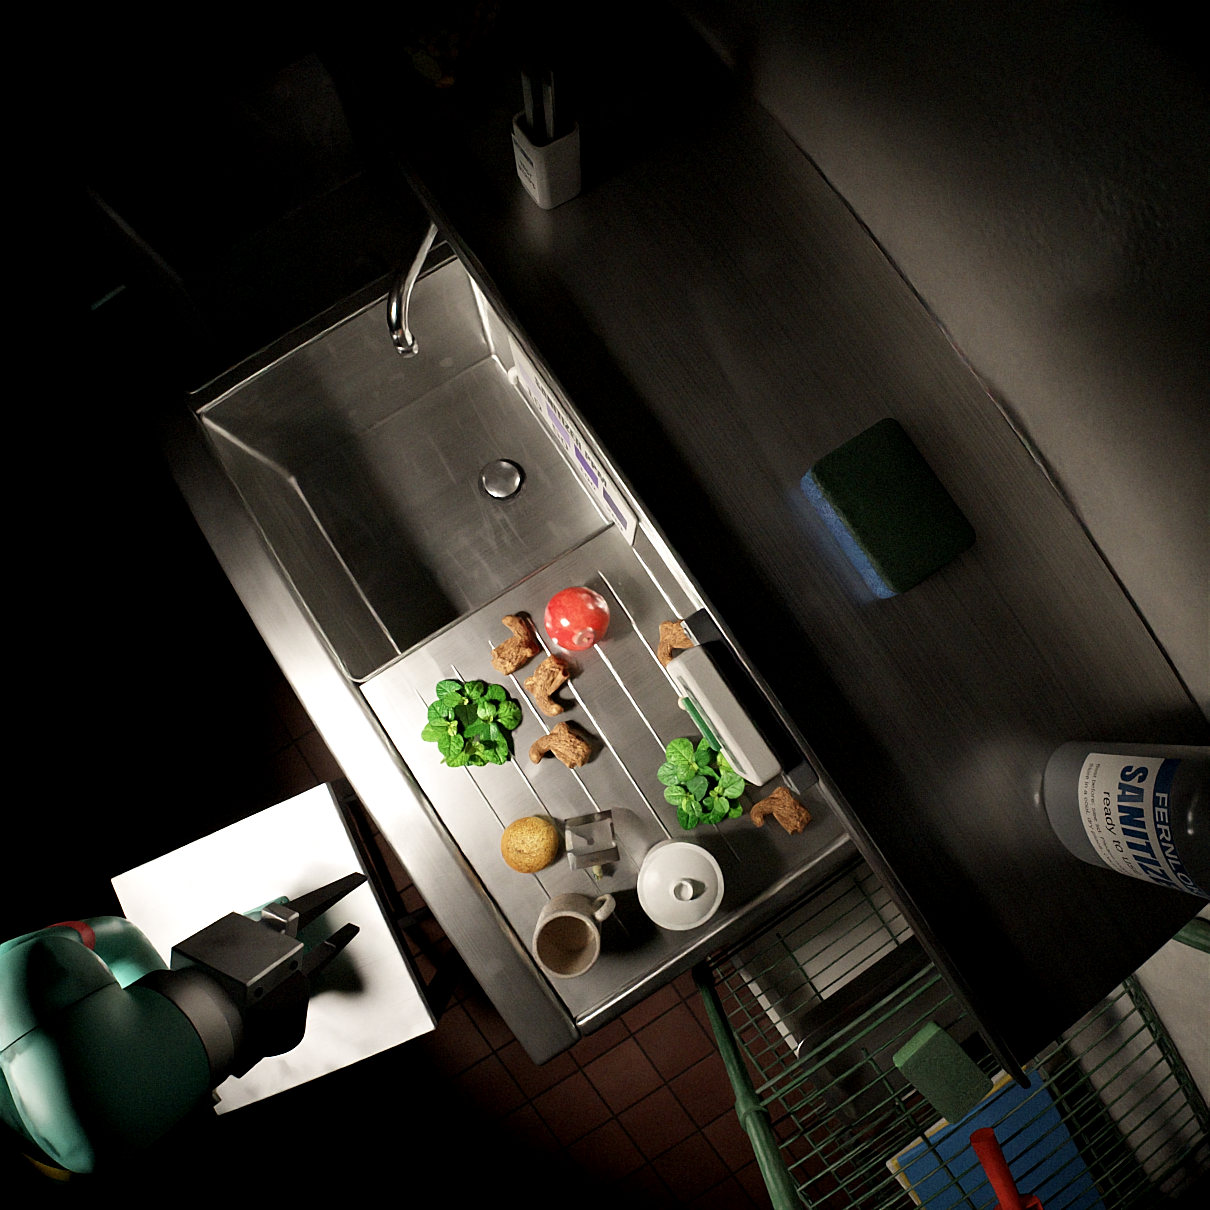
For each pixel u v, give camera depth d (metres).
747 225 0.472
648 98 0.481
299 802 0.913
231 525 0.960
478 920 0.917
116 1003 0.324
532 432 1.305
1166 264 0.305
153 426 0.970
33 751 1.755
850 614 0.444
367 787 0.929
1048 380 0.418
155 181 1.089
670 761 0.949
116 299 0.989
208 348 1.246
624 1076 1.743
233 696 1.803
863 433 0.425
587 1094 1.733
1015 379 0.443
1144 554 0.427
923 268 0.457
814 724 0.435
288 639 0.946
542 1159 1.707
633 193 0.471
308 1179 1.666
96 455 1.856
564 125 0.422
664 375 0.456
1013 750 0.440
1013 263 0.389
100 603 1.811
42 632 1.793
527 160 0.424
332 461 1.280
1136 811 0.348
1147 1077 0.881
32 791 1.743
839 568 0.447
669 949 0.938
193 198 1.168
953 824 0.432
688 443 0.452
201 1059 0.342
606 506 0.502
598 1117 1.727
